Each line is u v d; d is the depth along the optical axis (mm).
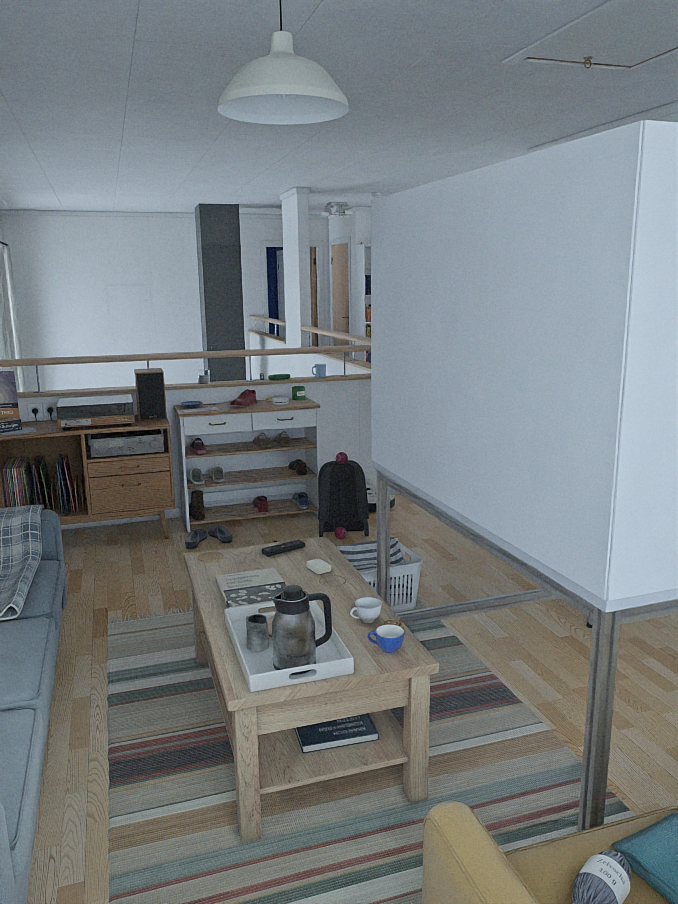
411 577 3583
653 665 2992
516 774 2336
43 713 2097
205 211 8665
